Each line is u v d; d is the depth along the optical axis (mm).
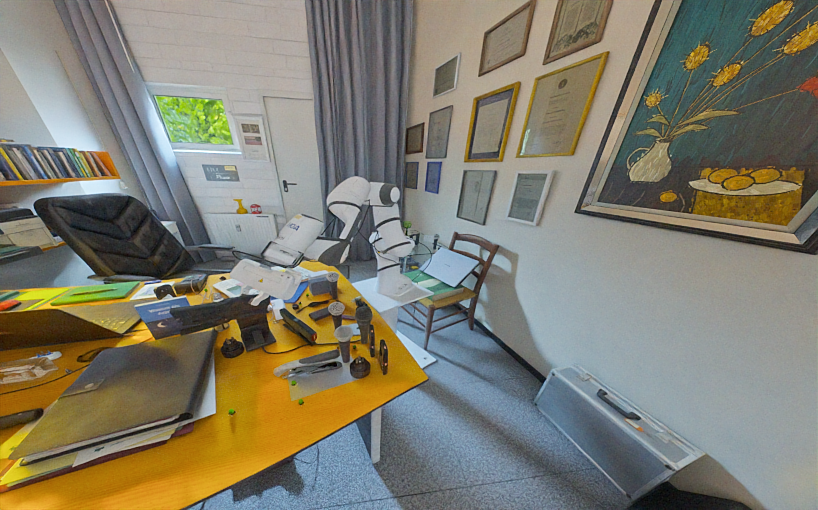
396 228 1120
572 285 1218
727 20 660
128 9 1999
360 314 748
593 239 1100
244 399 619
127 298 1045
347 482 973
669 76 778
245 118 2440
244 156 2611
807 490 685
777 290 684
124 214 1552
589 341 1180
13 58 1618
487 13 1459
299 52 2261
